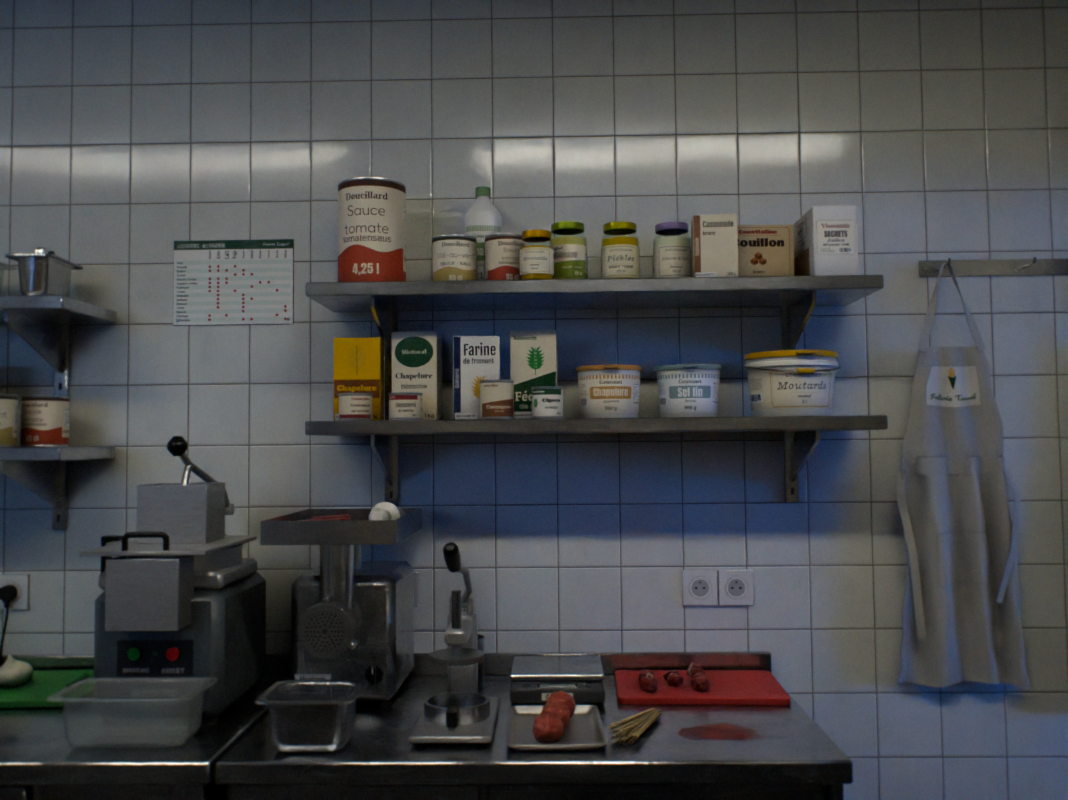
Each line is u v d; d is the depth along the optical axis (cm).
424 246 236.7
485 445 233.8
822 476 231.5
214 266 237.3
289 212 237.9
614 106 237.4
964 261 232.8
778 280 206.1
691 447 232.6
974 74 235.6
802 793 174.3
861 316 233.2
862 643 229.2
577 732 182.3
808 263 213.0
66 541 235.0
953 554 225.1
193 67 240.4
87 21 241.7
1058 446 230.5
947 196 234.3
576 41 238.4
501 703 203.7
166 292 237.6
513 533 232.5
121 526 234.9
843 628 229.5
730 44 237.5
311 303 236.6
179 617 183.2
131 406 236.4
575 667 214.3
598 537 232.0
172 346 236.9
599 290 206.9
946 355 227.2
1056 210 233.4
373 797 170.5
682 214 235.6
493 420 206.1
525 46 238.7
